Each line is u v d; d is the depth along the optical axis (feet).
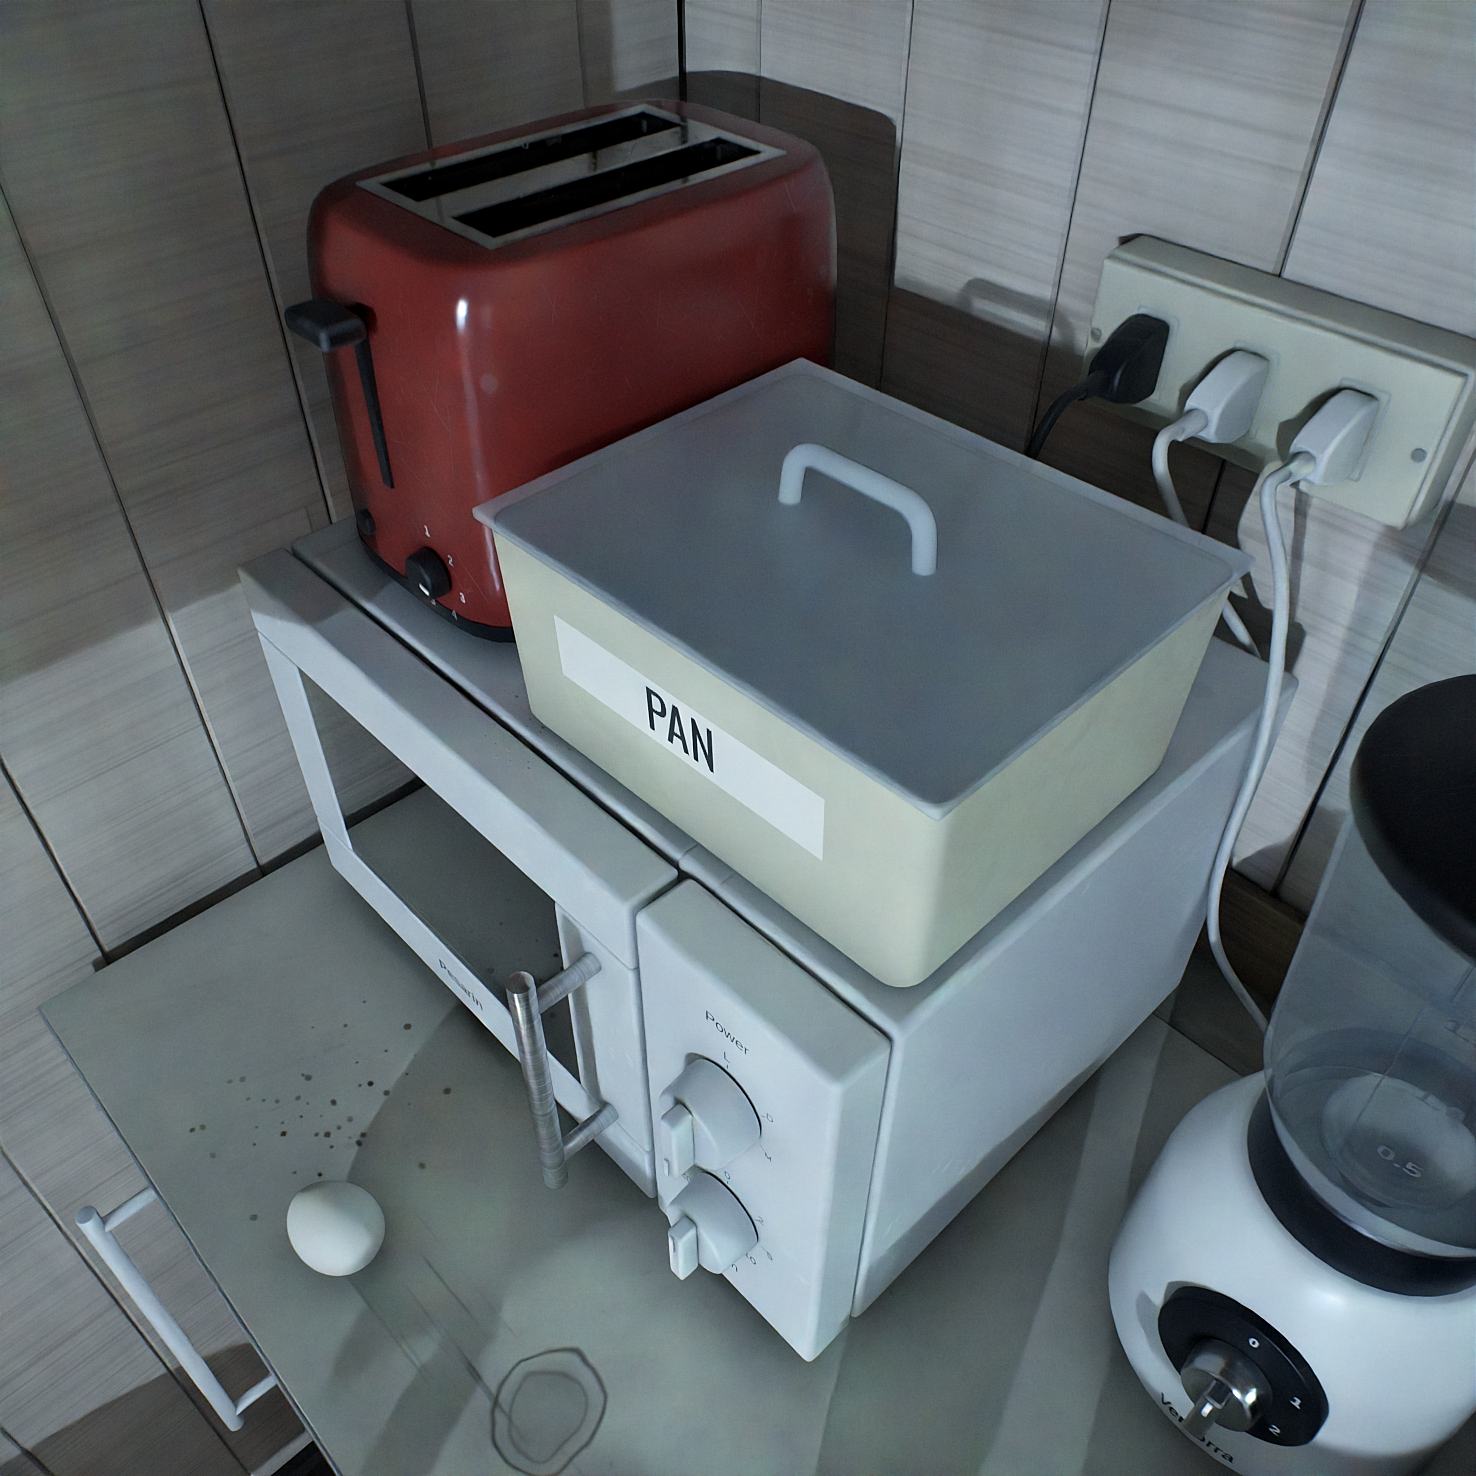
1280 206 1.815
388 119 2.170
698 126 2.023
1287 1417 1.683
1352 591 2.012
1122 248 1.935
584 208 1.881
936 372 2.434
